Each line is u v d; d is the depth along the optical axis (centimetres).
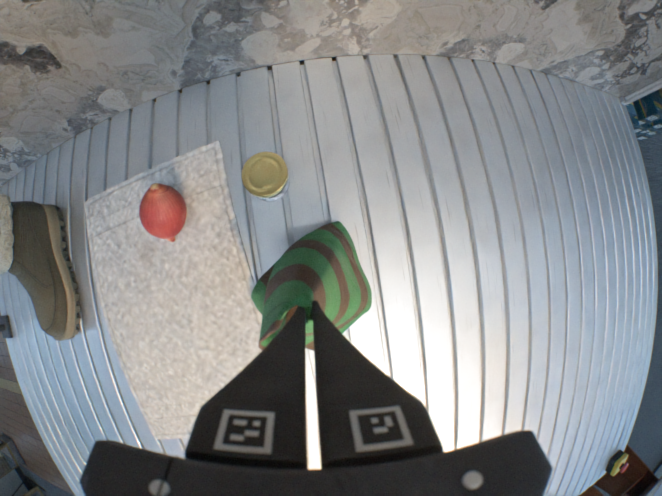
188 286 38.5
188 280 38.5
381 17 31.0
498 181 41.2
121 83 31.1
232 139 39.4
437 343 40.3
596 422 42.3
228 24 27.8
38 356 36.6
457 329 40.5
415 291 41.5
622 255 42.8
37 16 9.9
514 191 42.2
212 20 26.1
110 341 38.0
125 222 38.1
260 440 7.3
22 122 24.3
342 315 29.1
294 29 32.0
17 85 16.7
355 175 40.2
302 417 8.7
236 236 38.9
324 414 8.8
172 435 37.8
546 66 39.7
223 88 39.4
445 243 40.6
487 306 40.8
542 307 41.3
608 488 90.2
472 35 34.2
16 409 100.2
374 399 9.4
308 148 39.9
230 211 38.9
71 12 13.2
